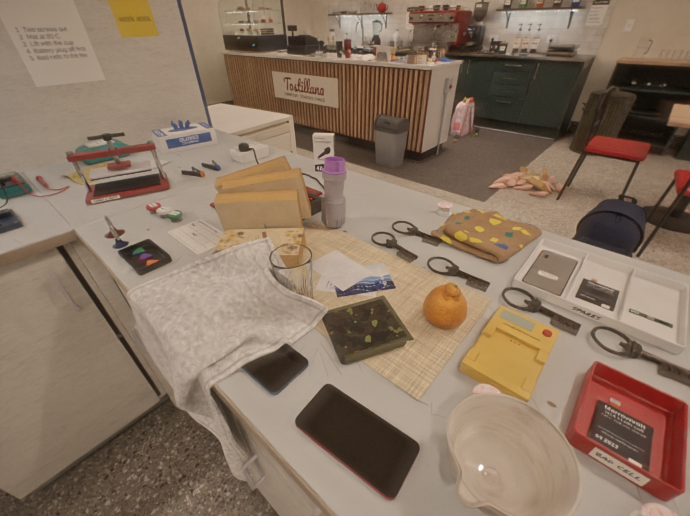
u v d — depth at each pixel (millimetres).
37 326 850
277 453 384
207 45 5213
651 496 343
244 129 1971
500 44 4152
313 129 4495
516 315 522
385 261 681
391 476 354
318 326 537
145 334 652
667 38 3541
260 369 465
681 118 2103
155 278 628
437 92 3310
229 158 1218
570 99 3881
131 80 1259
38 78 1071
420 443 389
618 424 396
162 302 575
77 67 1131
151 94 1327
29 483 998
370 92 3604
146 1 1200
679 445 363
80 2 1075
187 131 1285
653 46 3634
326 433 391
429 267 649
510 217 2586
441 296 499
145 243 737
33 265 793
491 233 737
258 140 2085
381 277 637
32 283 806
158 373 1200
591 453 369
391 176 3296
